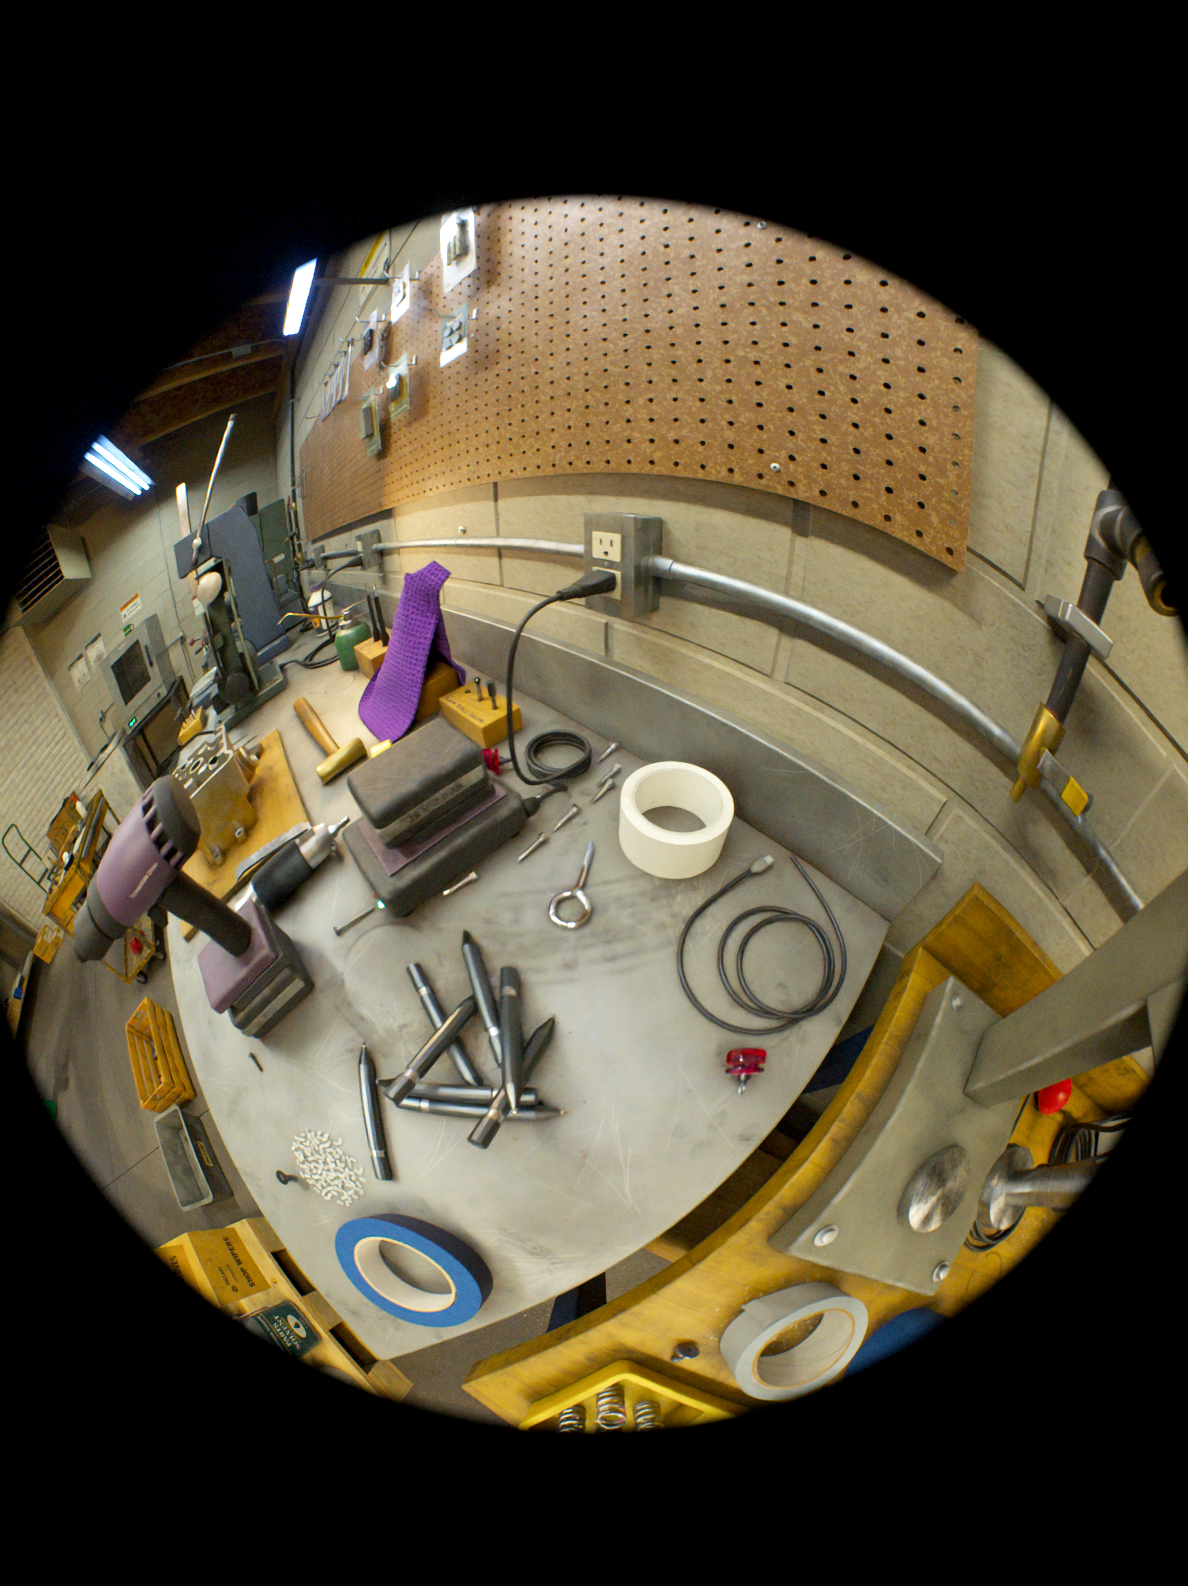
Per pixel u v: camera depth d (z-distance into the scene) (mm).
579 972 312
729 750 377
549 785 452
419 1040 267
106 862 87
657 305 81
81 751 824
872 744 296
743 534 267
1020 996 175
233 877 345
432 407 312
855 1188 120
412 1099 221
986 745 194
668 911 348
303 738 546
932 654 203
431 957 318
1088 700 75
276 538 1395
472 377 239
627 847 378
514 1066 220
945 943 265
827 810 326
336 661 744
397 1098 192
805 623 269
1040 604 85
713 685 394
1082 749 95
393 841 308
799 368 88
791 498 211
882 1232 74
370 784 304
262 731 581
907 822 277
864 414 91
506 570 505
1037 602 87
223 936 198
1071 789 89
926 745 248
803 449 154
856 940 312
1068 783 91
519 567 484
